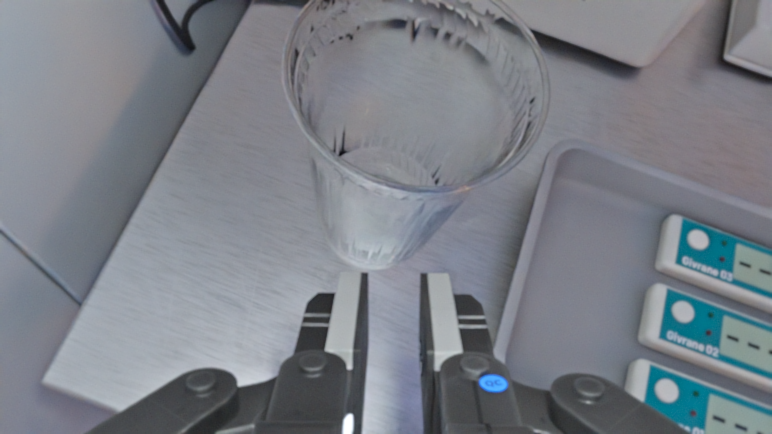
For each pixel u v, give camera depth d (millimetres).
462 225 366
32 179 336
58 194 367
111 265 334
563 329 346
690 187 357
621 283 360
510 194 377
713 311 345
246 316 332
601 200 378
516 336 340
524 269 327
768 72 425
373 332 337
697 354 335
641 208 377
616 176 366
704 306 345
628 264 365
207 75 528
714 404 325
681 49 433
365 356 144
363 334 134
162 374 316
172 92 472
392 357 333
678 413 322
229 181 359
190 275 337
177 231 345
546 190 346
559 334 345
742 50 417
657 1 363
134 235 341
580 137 397
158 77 440
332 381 112
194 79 504
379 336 336
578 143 360
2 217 323
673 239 359
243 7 553
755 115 420
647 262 367
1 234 329
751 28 403
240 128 372
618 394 108
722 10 451
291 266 345
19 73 295
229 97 379
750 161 406
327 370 115
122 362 316
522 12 403
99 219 430
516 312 318
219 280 337
